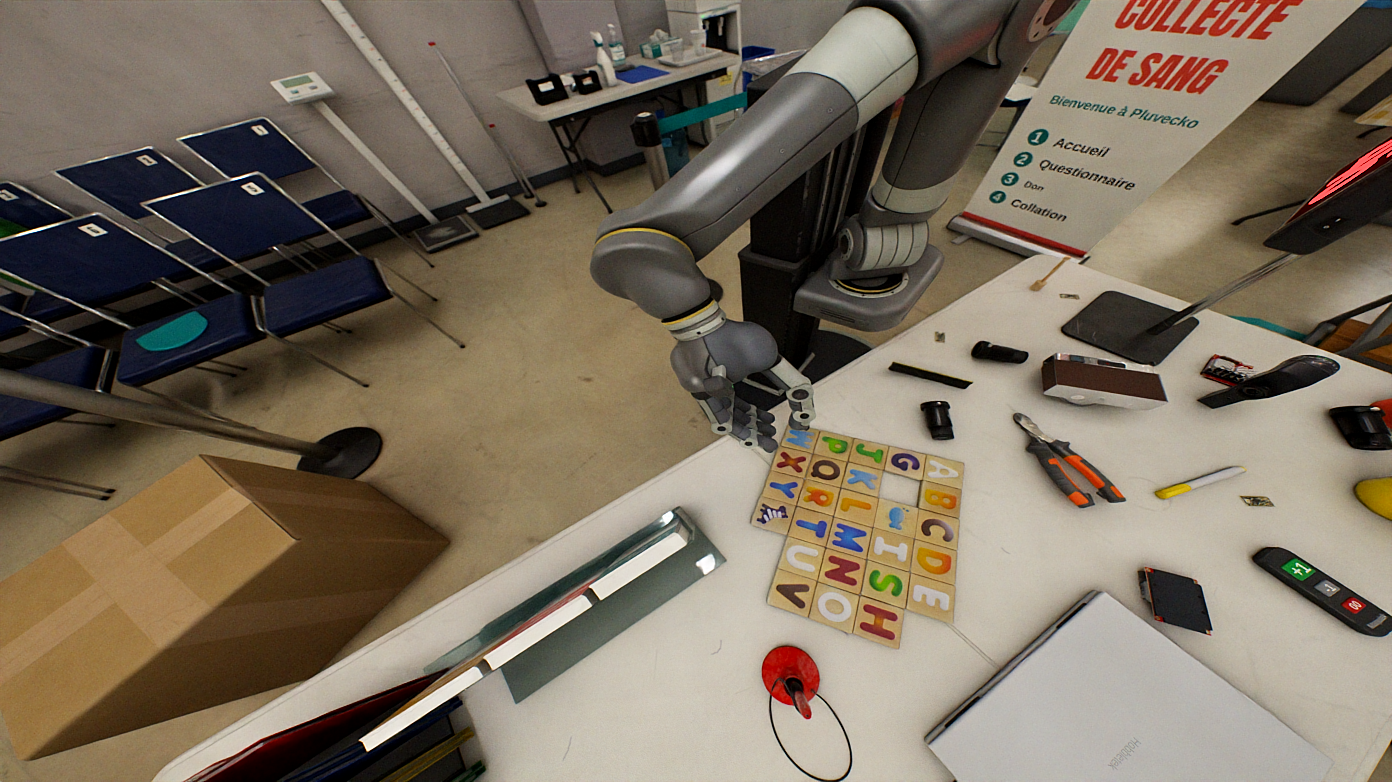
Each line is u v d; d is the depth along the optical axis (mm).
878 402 703
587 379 1685
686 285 339
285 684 1033
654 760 443
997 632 485
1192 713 412
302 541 872
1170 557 516
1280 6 1009
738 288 1961
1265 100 2632
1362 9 2188
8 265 1301
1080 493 551
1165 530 536
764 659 487
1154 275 1747
